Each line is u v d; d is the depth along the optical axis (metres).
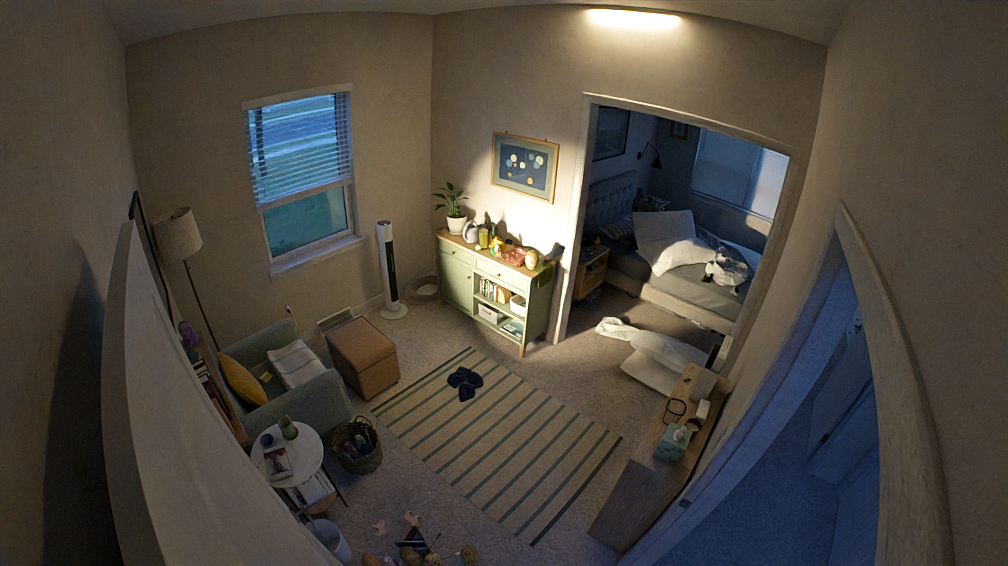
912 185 0.251
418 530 1.754
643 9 1.832
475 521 1.948
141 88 1.323
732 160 4.969
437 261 3.493
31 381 0.137
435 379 2.942
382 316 3.557
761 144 1.736
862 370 1.838
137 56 1.196
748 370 1.395
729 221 5.328
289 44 2.047
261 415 1.746
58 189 0.293
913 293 0.213
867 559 1.001
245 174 2.226
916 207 0.235
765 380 0.862
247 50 1.823
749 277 3.667
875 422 1.618
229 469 0.486
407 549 1.661
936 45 0.161
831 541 1.503
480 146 3.116
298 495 1.748
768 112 1.639
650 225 4.073
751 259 4.103
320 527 1.608
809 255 0.919
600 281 4.072
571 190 2.722
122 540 0.095
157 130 1.545
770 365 0.857
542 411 2.732
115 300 0.279
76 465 0.162
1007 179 0.080
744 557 1.604
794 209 1.741
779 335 0.984
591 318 3.762
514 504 2.062
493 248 3.029
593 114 2.424
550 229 2.980
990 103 0.090
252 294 2.600
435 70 3.099
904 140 0.281
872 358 0.256
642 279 3.936
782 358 0.807
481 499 2.080
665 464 1.402
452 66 2.960
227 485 0.393
